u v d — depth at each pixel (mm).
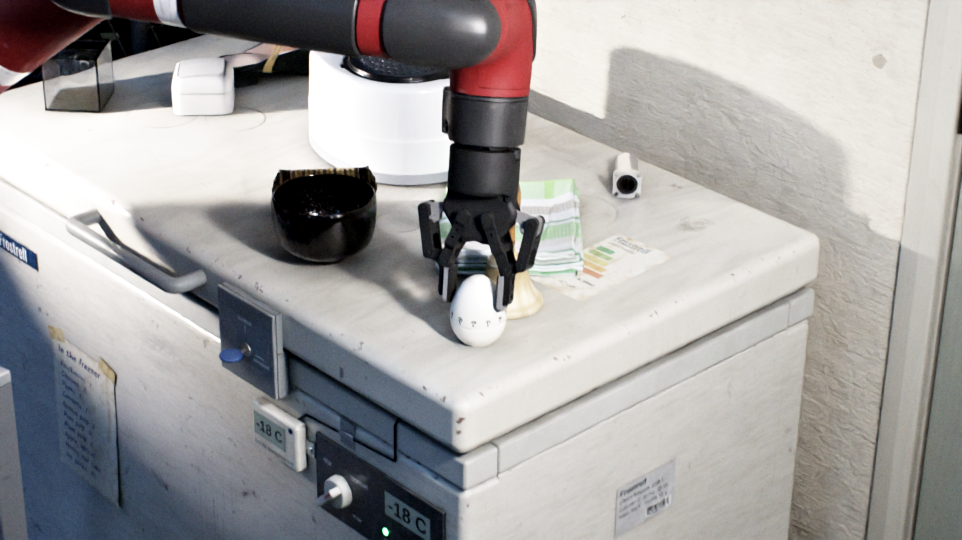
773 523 2538
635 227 2393
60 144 2587
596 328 2170
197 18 1969
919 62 2329
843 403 2585
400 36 1913
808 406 2634
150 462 2586
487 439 2074
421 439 2113
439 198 2457
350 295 2230
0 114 2672
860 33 2382
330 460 2251
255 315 2241
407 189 2479
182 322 2416
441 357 2109
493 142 2045
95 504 2745
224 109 2674
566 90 2795
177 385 2471
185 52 2882
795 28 2455
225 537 2498
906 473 2523
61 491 2813
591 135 2786
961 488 2480
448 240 2101
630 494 2293
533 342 2141
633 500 2302
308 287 2245
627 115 2721
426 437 2111
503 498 2133
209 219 2396
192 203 2435
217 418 2422
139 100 2721
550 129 2652
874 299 2491
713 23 2554
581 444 2197
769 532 2539
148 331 2484
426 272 2282
